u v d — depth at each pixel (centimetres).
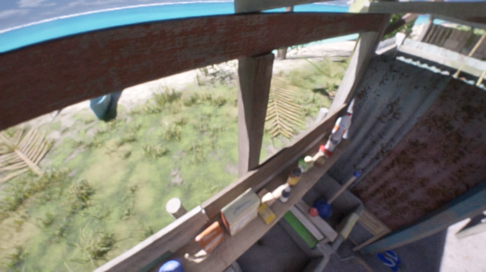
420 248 151.5
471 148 69.0
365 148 124.9
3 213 165.3
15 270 120.0
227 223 61.8
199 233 72.7
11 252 132.9
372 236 139.6
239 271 98.0
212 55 31.8
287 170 102.3
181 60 28.5
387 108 100.7
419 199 101.0
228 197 69.5
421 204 99.8
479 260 131.2
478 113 63.3
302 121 324.1
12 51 14.6
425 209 98.8
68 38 17.4
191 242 70.8
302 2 24.1
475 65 109.3
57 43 16.9
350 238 159.2
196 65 30.8
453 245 146.9
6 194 179.8
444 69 130.5
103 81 22.5
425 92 80.9
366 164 129.2
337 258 154.8
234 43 33.4
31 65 16.1
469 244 144.3
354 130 127.5
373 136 115.7
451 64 121.8
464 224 162.6
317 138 115.5
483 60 331.2
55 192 202.4
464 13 52.5
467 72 115.6
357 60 98.0
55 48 17.0
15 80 15.6
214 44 30.8
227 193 66.4
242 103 51.2
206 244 58.2
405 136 96.9
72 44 18.0
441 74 72.0
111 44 20.8
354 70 102.0
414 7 66.6
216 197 63.1
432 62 136.7
